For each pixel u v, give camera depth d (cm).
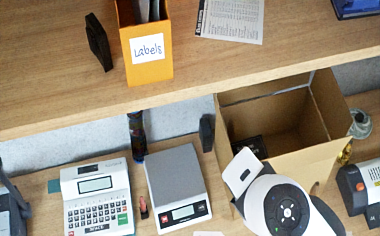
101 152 133.7
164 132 135.2
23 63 82.3
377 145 137.5
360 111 140.4
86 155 132.8
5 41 84.3
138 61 77.1
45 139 123.2
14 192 107.6
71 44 84.6
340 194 129.9
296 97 127.6
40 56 83.1
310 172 118.7
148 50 75.9
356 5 88.0
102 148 132.5
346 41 87.7
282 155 103.0
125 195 122.1
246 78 83.7
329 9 91.1
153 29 73.1
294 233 62.0
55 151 127.8
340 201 129.0
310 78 136.2
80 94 79.8
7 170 127.9
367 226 126.0
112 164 123.1
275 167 108.6
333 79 113.8
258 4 90.4
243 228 124.3
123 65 83.0
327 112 118.4
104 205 120.5
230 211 126.3
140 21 81.6
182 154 128.6
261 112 127.8
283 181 62.8
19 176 128.2
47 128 78.6
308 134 131.1
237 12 89.2
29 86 80.1
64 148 127.9
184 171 126.3
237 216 124.1
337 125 114.6
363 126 137.9
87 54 83.7
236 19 88.4
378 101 144.6
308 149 104.8
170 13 88.9
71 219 118.4
